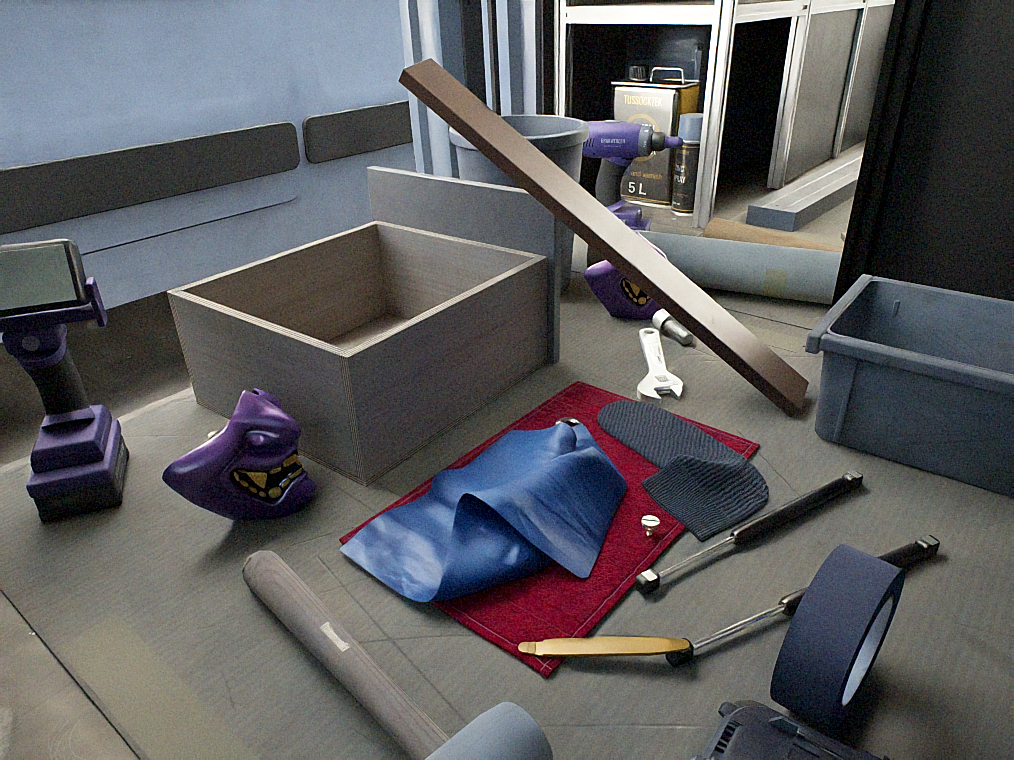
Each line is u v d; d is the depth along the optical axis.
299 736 0.492
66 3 1.611
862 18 1.850
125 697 0.522
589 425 0.820
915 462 0.735
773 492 0.712
